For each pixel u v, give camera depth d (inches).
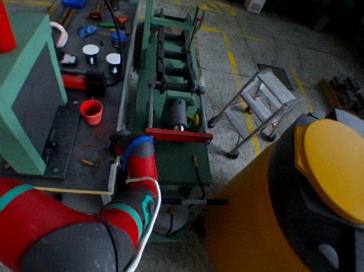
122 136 28.22
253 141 97.98
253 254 44.29
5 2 118.95
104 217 12.04
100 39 61.23
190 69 54.51
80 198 61.75
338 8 187.08
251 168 50.41
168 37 64.63
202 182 48.29
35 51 28.20
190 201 41.96
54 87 37.91
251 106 79.75
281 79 131.27
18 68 24.41
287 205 33.96
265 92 86.31
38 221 9.07
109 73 54.31
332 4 184.21
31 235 8.60
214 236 61.36
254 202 43.32
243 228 46.55
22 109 27.22
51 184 36.41
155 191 23.84
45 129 35.71
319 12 184.42
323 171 32.12
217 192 76.78
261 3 173.12
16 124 25.75
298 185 31.95
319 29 191.41
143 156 24.31
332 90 129.35
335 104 124.13
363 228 29.94
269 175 40.67
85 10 68.39
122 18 67.12
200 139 43.72
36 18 29.07
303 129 37.28
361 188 31.96
